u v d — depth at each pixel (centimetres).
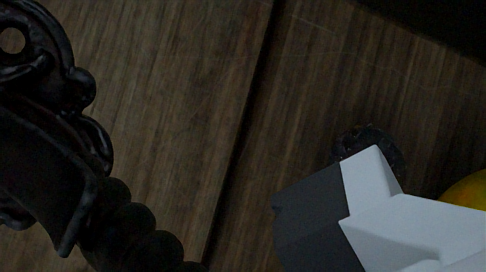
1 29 21.0
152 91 33.7
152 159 33.7
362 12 37.6
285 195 13.9
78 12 32.5
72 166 18.5
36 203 19.1
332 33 37.0
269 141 35.9
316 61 36.7
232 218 35.3
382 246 12.0
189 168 34.4
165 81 33.9
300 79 36.4
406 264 11.7
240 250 35.4
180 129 34.2
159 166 33.9
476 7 53.1
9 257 31.5
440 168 39.4
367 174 13.2
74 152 19.8
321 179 13.8
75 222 17.2
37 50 21.0
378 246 12.0
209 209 34.7
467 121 40.0
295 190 13.9
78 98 21.2
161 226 33.9
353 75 37.5
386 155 35.3
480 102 40.3
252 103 36.0
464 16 54.9
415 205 12.0
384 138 35.6
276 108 36.0
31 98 21.2
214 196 34.8
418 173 38.9
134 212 17.2
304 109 36.5
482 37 57.5
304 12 36.5
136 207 17.4
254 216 35.6
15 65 20.9
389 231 11.8
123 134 33.3
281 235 13.0
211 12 34.7
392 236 11.6
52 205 18.7
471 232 10.9
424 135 39.0
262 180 35.7
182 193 34.3
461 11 54.3
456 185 37.1
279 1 36.6
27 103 21.1
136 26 33.4
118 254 16.6
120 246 16.7
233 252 35.2
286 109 36.2
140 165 33.5
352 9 37.4
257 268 35.7
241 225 35.4
